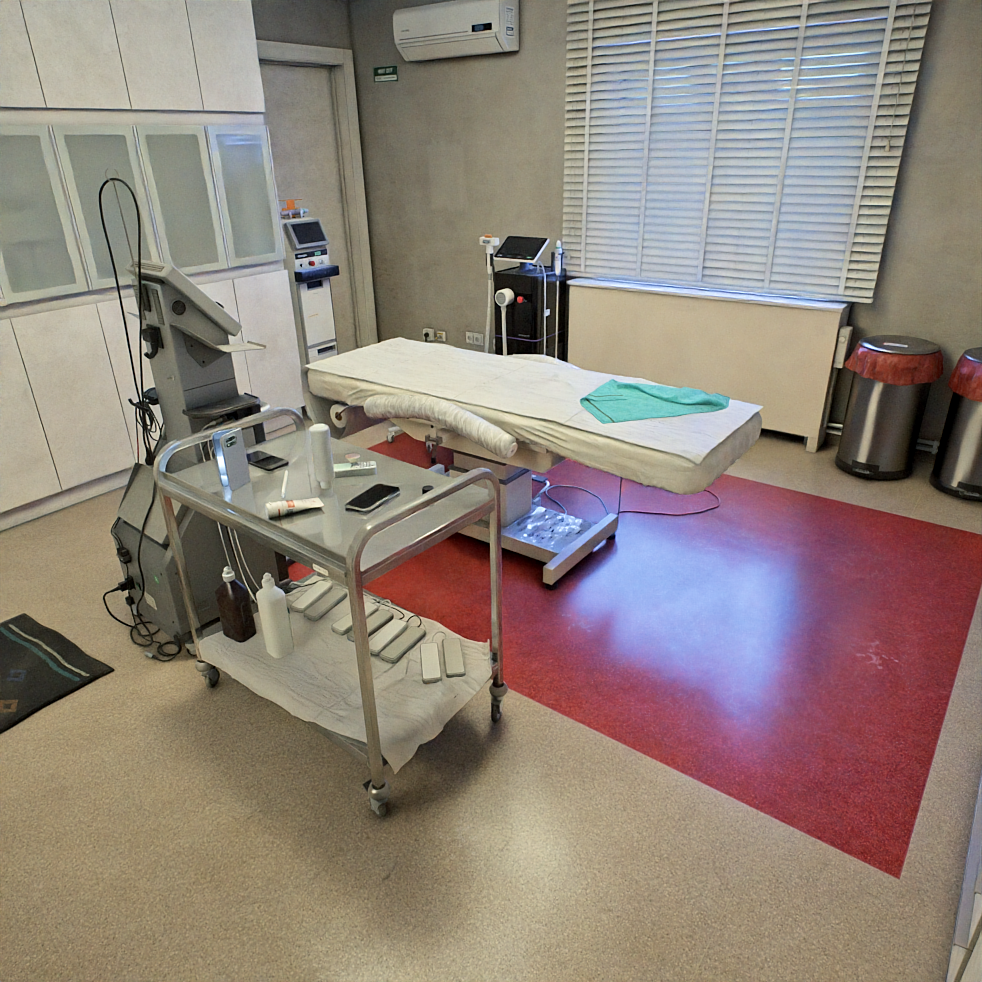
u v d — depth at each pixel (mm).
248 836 1837
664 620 2623
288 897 1686
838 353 3738
